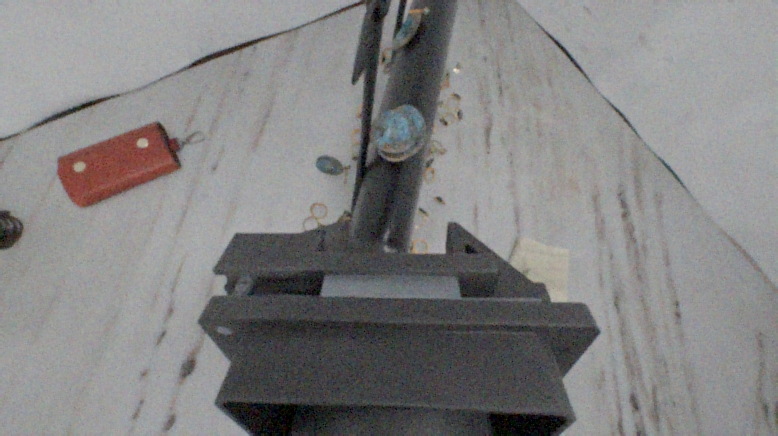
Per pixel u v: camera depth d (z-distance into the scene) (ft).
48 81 1.108
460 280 0.301
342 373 0.236
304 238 0.335
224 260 0.315
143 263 1.095
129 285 1.068
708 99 1.259
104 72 1.167
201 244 1.138
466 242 0.439
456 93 1.488
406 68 0.983
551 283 1.197
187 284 1.093
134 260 1.094
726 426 1.180
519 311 0.256
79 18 0.984
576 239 1.337
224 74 1.361
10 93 1.067
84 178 1.072
